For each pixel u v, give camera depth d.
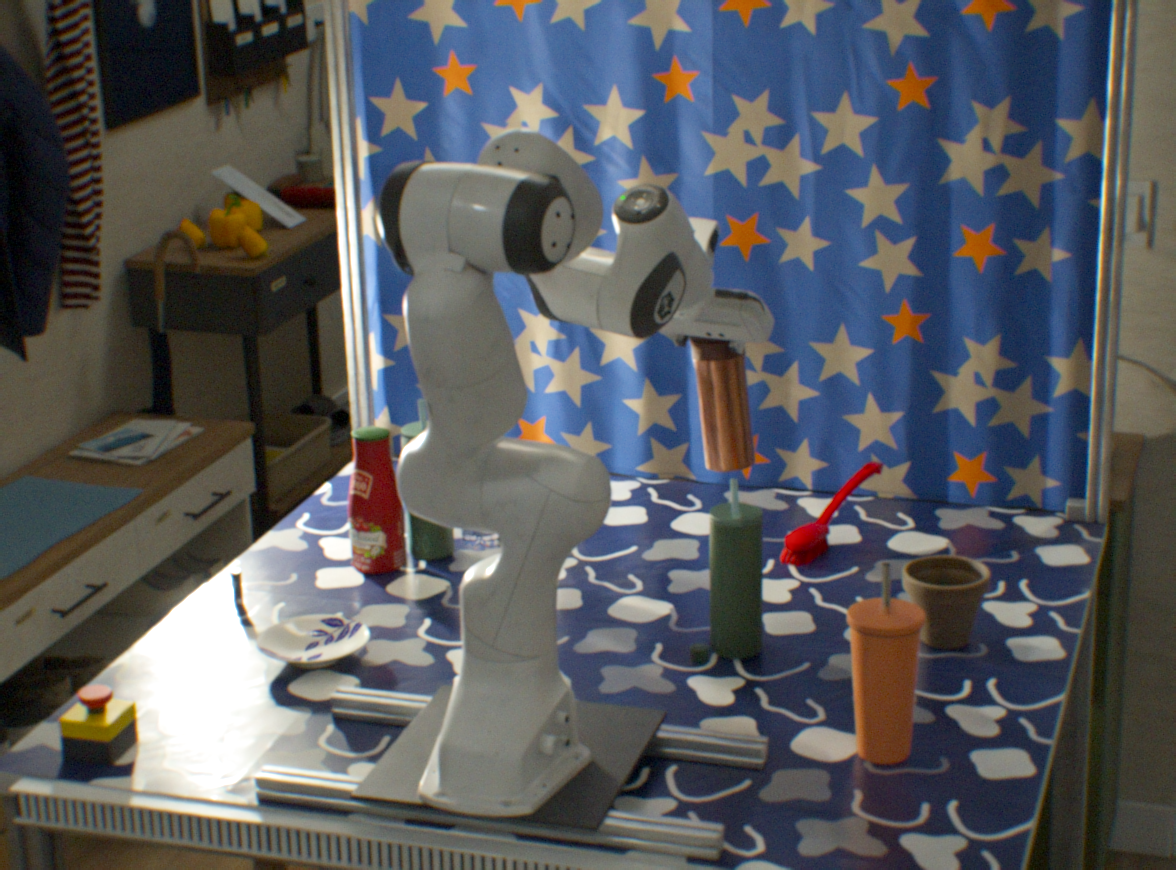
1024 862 2.434
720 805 2.547
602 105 3.402
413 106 3.492
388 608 3.106
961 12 3.192
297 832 2.540
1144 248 3.751
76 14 4.812
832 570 3.191
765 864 2.421
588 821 2.447
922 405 3.398
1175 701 3.994
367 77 3.506
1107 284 3.221
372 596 3.147
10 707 4.526
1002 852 2.433
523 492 2.429
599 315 2.671
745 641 2.906
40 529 4.523
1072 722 3.432
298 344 6.230
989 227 3.276
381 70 3.494
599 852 2.458
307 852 2.543
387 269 3.605
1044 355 3.322
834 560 3.226
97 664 4.663
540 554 2.456
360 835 2.511
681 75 3.348
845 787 2.580
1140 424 3.851
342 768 2.658
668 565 3.225
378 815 2.548
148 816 2.595
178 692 2.870
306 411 6.085
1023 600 3.074
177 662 2.957
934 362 3.373
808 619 3.031
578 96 3.407
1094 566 3.181
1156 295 3.770
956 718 2.740
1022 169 3.239
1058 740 3.437
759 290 3.416
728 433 2.940
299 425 5.757
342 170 3.528
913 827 2.489
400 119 3.509
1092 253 3.245
